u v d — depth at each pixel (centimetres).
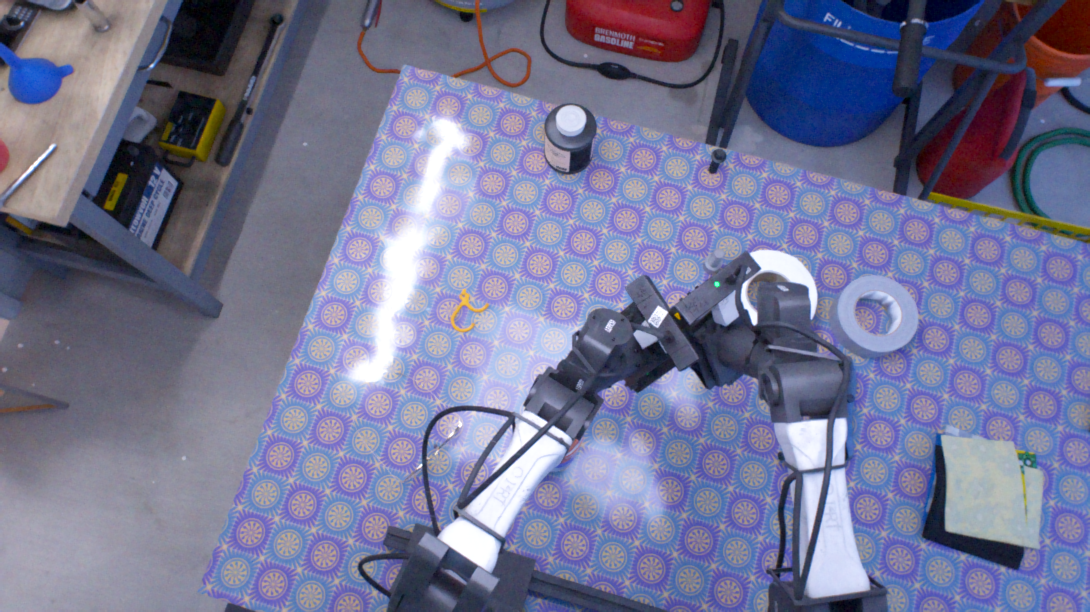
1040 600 129.8
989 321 142.5
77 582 207.8
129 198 189.9
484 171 149.6
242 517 132.1
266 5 227.3
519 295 143.0
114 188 190.2
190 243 207.5
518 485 89.4
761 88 235.1
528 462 91.0
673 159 150.7
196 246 207.3
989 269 145.2
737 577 130.2
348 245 145.3
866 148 244.1
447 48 252.3
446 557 87.4
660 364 108.1
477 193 148.4
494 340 140.7
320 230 235.1
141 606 206.4
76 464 216.0
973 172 221.1
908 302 138.6
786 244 146.2
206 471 215.8
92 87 150.6
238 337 226.0
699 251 145.6
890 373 139.8
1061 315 142.9
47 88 148.6
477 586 82.6
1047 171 242.4
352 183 239.3
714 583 129.9
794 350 91.1
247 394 221.6
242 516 132.1
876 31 190.0
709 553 131.2
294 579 129.5
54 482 214.7
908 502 133.8
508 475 89.8
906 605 129.3
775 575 92.1
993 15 230.8
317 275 231.3
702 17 239.7
